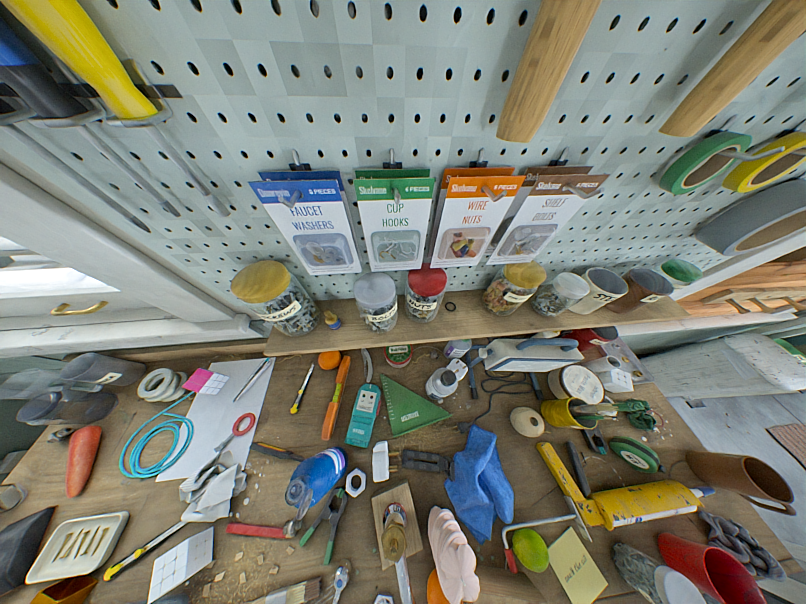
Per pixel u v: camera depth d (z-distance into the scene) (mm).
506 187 196
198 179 174
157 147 166
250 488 430
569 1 101
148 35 120
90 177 179
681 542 372
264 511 411
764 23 121
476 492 392
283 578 362
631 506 388
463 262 297
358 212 236
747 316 855
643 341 1164
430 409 517
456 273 362
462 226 234
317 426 500
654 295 343
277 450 448
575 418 467
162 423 489
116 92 122
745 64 131
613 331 570
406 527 378
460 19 127
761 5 135
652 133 196
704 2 131
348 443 460
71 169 160
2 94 133
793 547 584
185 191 197
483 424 511
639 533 405
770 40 122
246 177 192
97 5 111
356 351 618
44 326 408
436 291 286
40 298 379
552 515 417
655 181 242
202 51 127
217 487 396
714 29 142
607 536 402
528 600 310
